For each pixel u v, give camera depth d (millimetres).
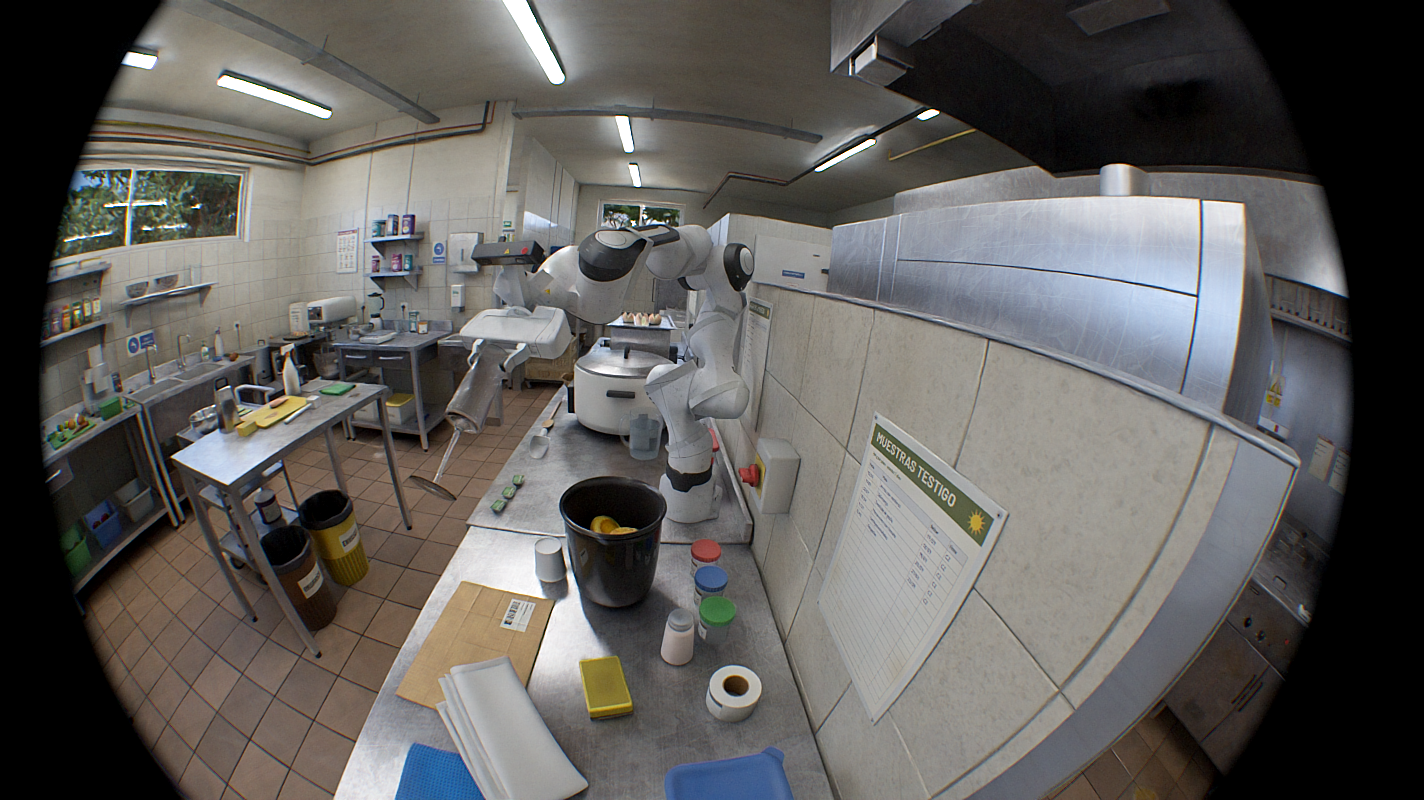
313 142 2282
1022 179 1665
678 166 4933
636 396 1369
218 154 1147
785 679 540
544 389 4607
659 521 647
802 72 2013
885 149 3080
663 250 746
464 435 3155
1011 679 178
